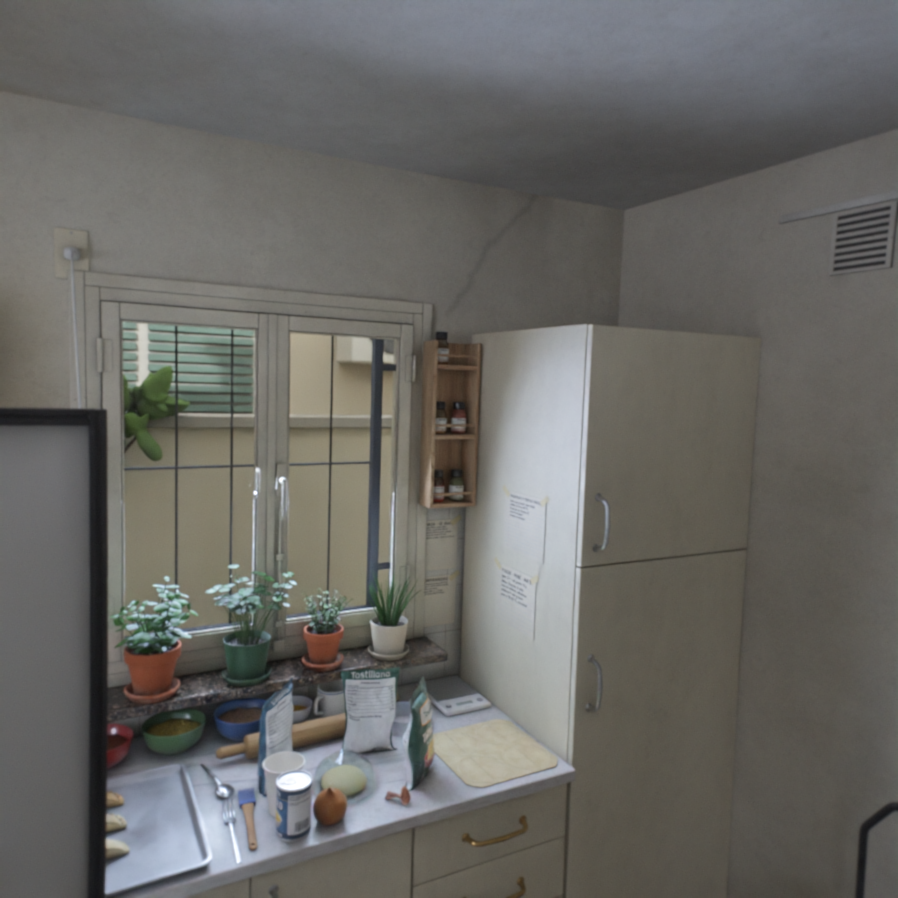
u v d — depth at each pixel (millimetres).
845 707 1800
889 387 1692
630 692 1880
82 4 1228
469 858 1686
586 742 1824
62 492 882
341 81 1486
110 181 1736
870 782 1751
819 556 1851
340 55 1369
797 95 1498
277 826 1484
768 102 1535
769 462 1976
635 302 2429
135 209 1766
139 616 1725
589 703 1816
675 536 1906
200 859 1414
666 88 1474
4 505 857
